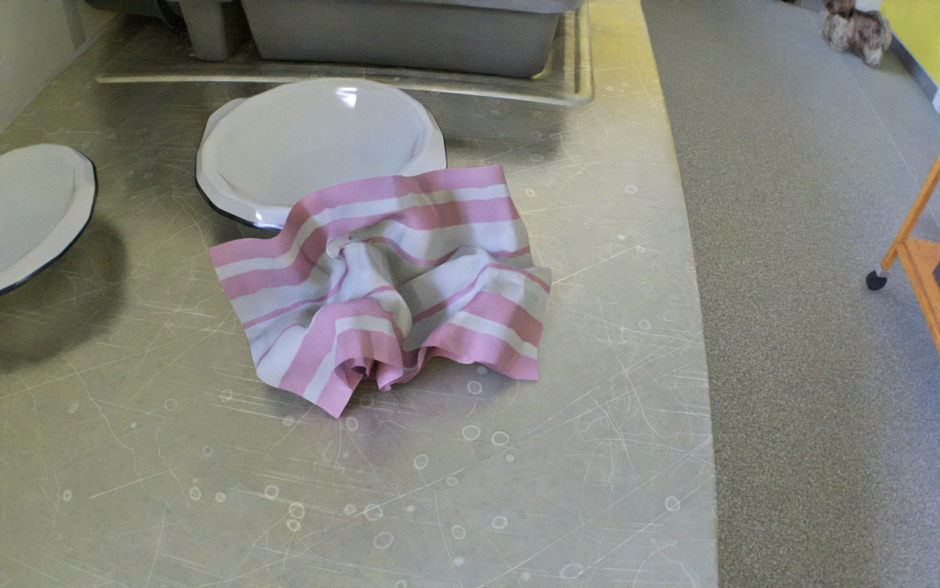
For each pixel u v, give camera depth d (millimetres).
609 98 537
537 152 479
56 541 266
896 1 2820
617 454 314
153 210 432
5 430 306
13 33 504
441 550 280
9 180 417
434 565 275
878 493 1208
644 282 393
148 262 397
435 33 532
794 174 1994
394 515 291
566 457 313
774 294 1619
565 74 558
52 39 570
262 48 570
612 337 364
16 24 504
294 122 465
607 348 358
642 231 424
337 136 469
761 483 1250
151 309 371
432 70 568
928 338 1515
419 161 396
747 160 2029
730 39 2703
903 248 1472
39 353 344
